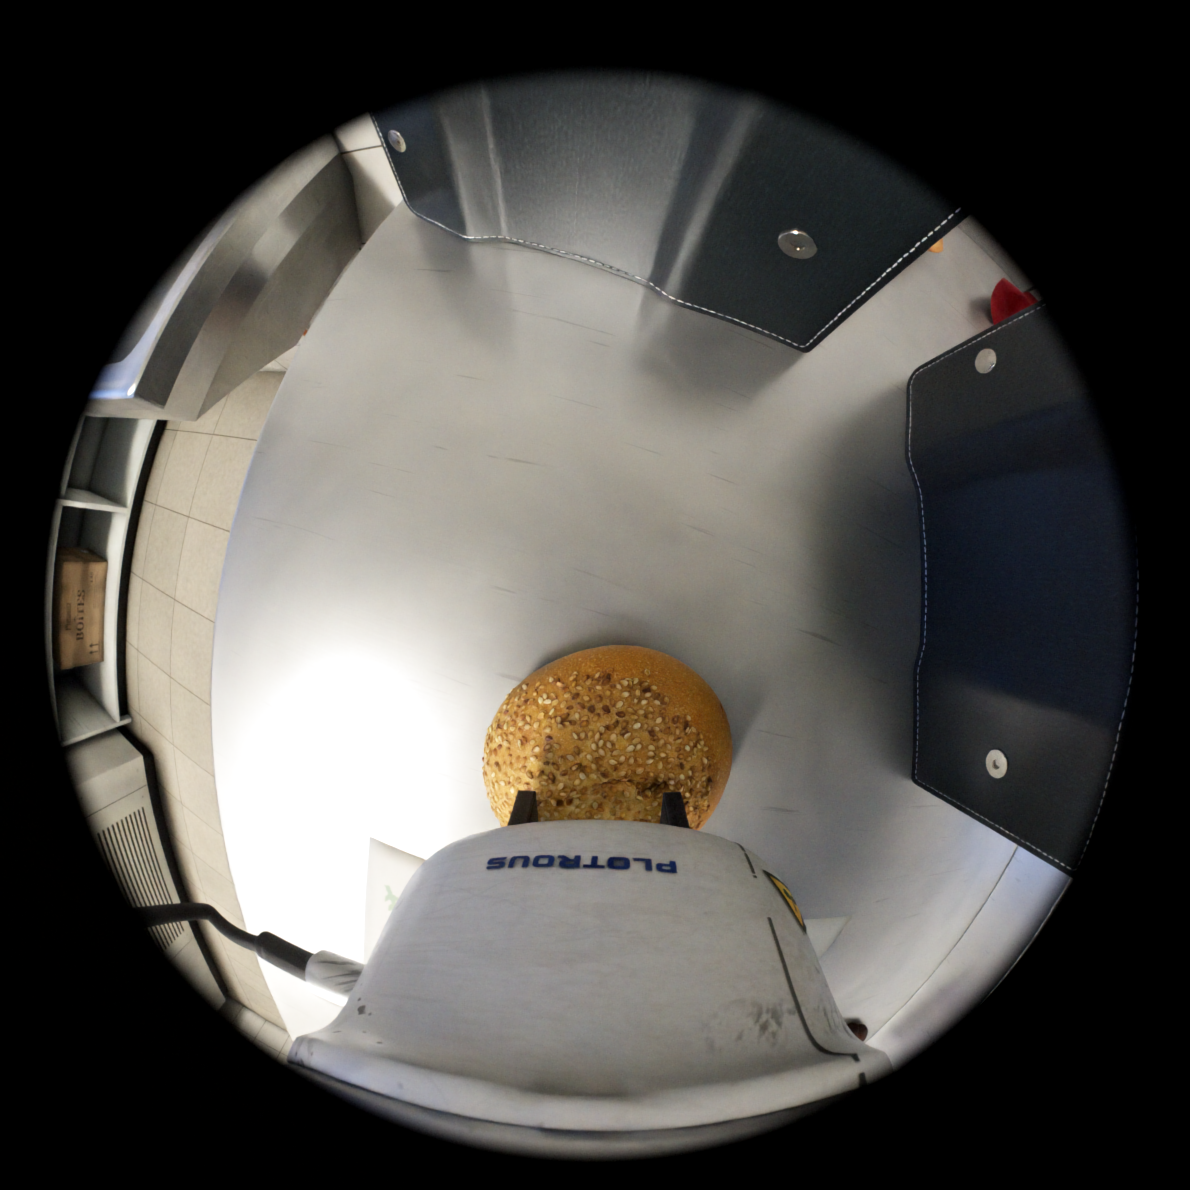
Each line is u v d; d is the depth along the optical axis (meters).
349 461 0.123
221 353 0.233
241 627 0.124
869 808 0.145
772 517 0.134
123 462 0.775
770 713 0.138
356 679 0.129
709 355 0.129
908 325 0.133
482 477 0.127
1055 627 0.068
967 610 0.112
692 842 0.059
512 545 0.129
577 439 0.128
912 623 0.141
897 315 0.132
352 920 0.134
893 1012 0.175
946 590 0.124
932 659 0.130
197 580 0.946
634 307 0.126
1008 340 0.066
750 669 0.137
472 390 0.125
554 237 0.111
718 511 0.132
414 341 0.122
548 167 0.073
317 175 0.180
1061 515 0.062
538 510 0.129
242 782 0.127
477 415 0.126
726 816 0.140
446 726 0.132
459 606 0.129
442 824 0.134
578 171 0.073
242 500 0.121
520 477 0.128
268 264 0.219
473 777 0.133
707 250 0.091
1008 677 0.088
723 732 0.114
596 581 0.132
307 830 0.131
